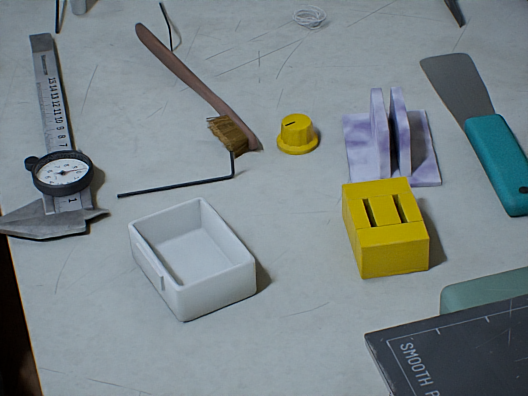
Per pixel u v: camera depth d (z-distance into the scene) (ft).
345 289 2.575
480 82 3.093
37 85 3.132
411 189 2.804
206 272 2.617
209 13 3.396
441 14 3.339
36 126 3.047
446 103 3.035
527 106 3.016
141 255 2.576
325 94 3.091
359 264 2.591
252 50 3.252
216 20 3.368
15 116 3.082
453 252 2.643
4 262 6.555
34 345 2.499
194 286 2.481
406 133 2.783
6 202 2.835
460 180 2.819
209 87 3.136
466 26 3.290
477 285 2.225
